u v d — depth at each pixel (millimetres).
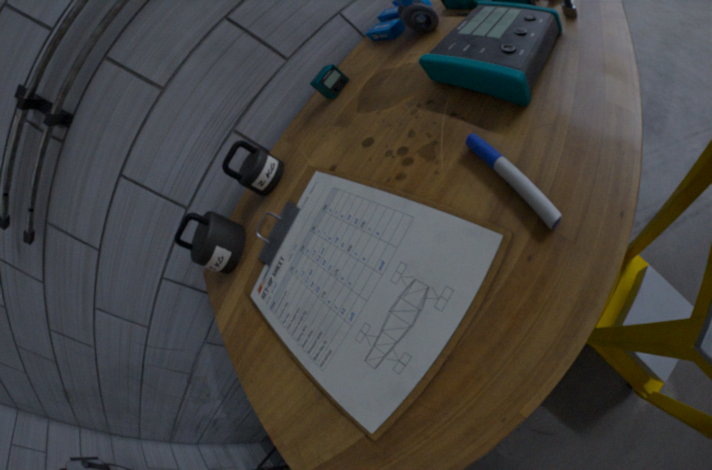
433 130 280
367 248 275
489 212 208
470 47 228
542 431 499
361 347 235
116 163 347
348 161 356
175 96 373
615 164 120
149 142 382
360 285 264
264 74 463
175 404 696
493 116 231
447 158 256
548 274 154
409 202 262
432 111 291
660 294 230
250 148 433
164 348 590
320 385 247
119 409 510
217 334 695
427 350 195
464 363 174
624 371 284
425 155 276
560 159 168
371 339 232
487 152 208
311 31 457
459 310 191
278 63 465
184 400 718
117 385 491
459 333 185
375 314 240
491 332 170
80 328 364
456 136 256
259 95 486
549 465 369
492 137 226
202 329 654
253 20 372
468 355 175
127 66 261
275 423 266
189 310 604
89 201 325
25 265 198
